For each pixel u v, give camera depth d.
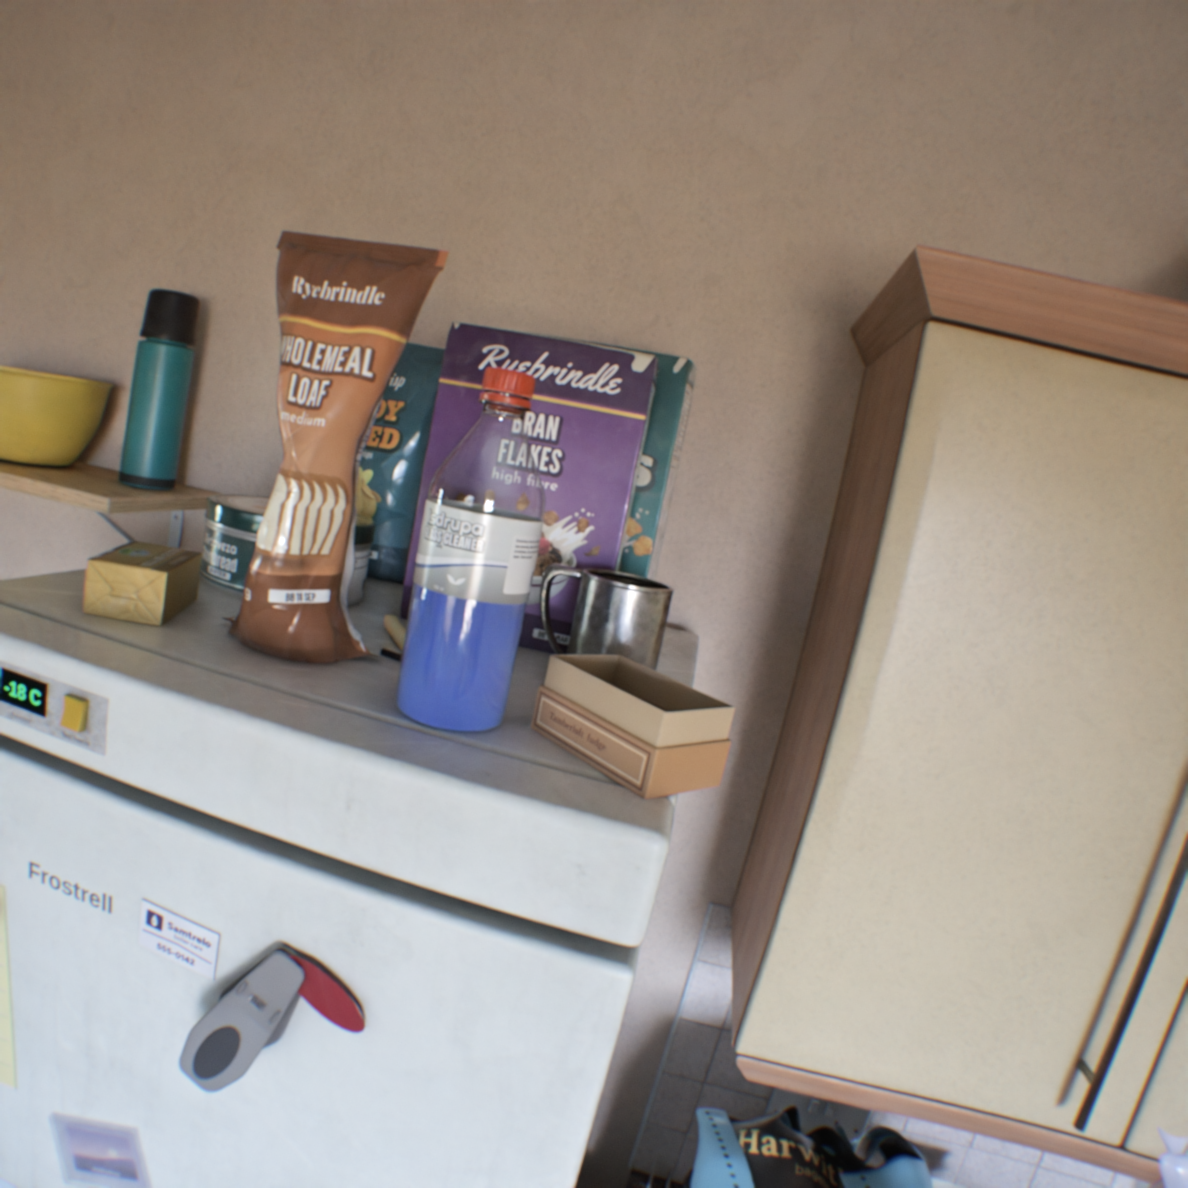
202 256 1.113
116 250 1.144
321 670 0.548
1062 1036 0.671
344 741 0.434
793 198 0.937
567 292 1.010
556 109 0.985
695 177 0.959
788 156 0.932
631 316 0.997
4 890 0.494
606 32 0.959
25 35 1.141
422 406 0.877
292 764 0.431
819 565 0.982
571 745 0.485
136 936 0.472
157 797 0.478
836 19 0.898
